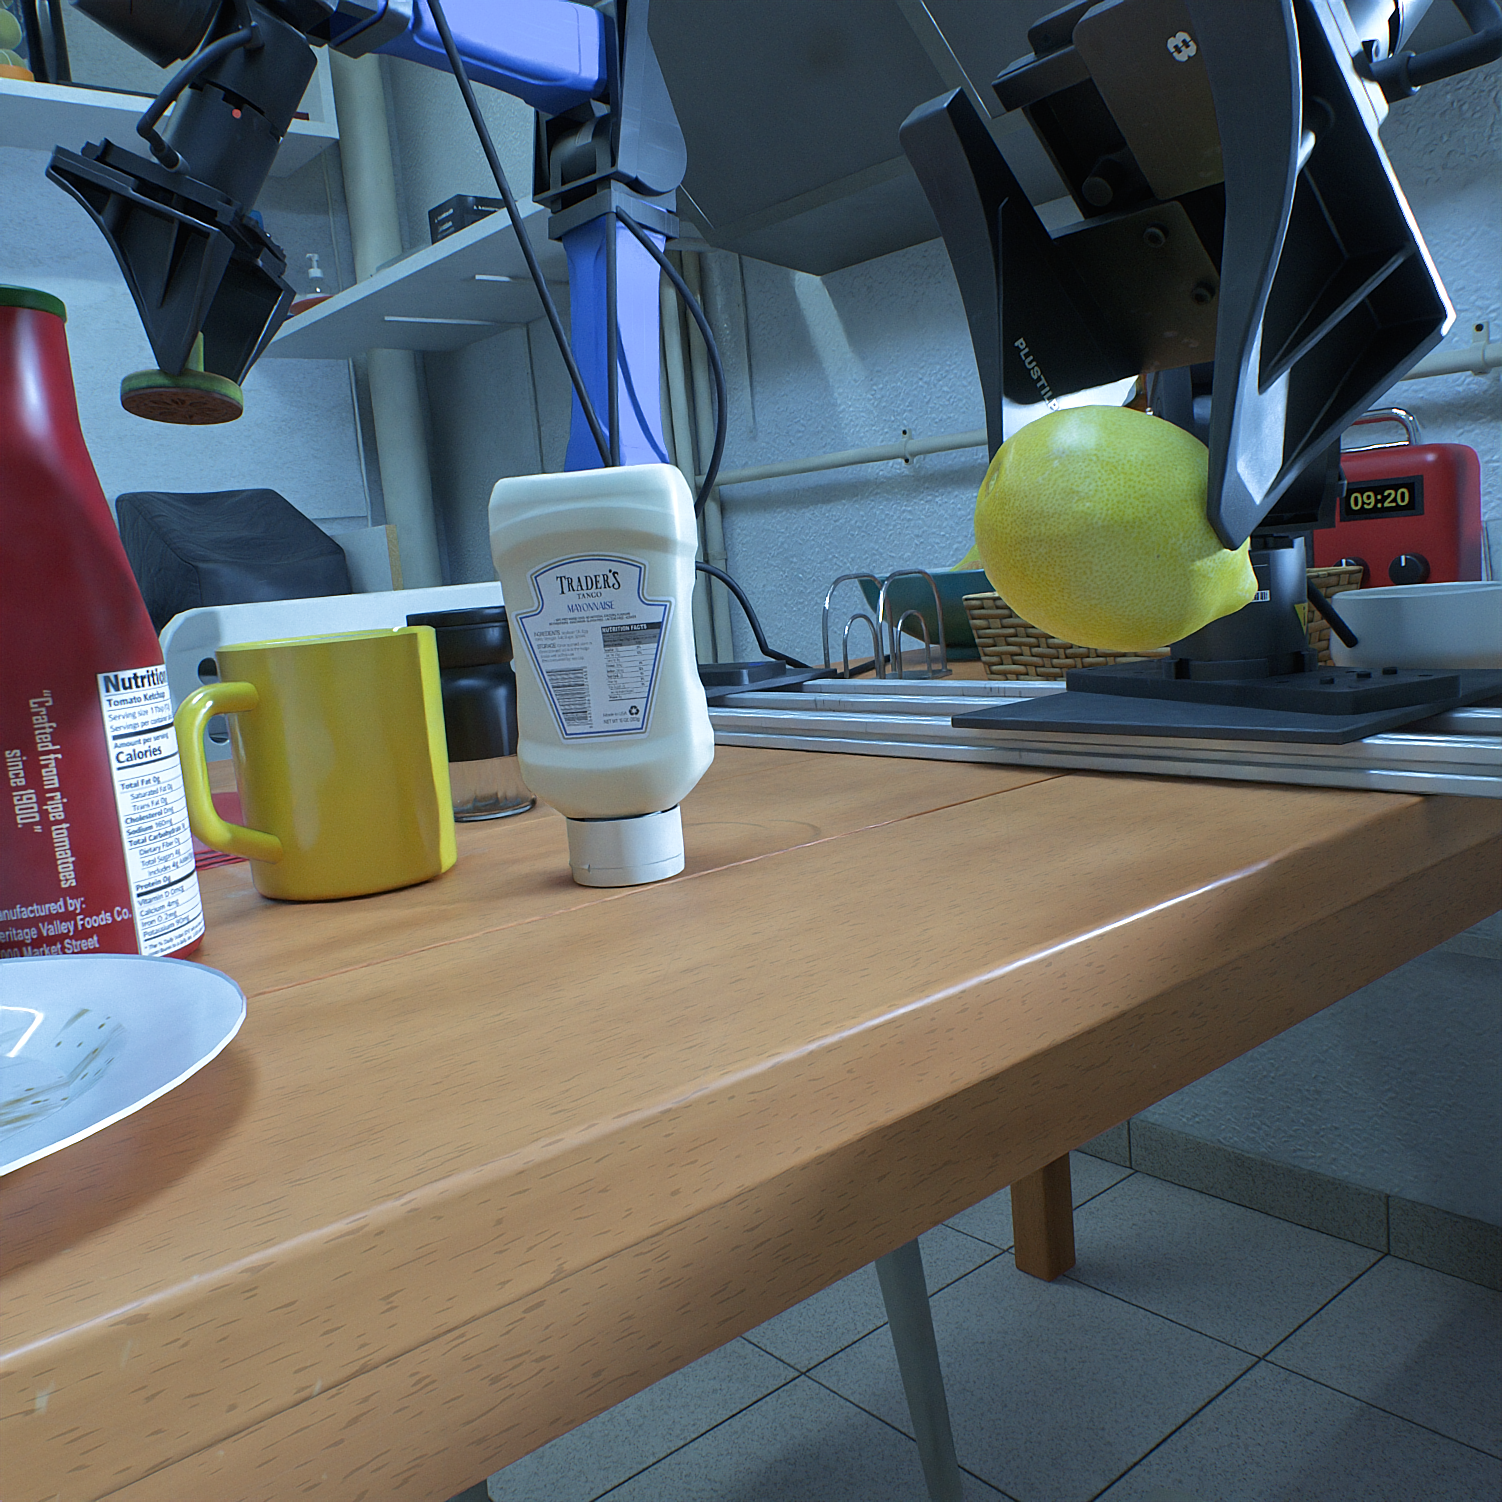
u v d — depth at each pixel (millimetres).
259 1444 278
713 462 962
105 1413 215
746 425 2170
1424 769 510
